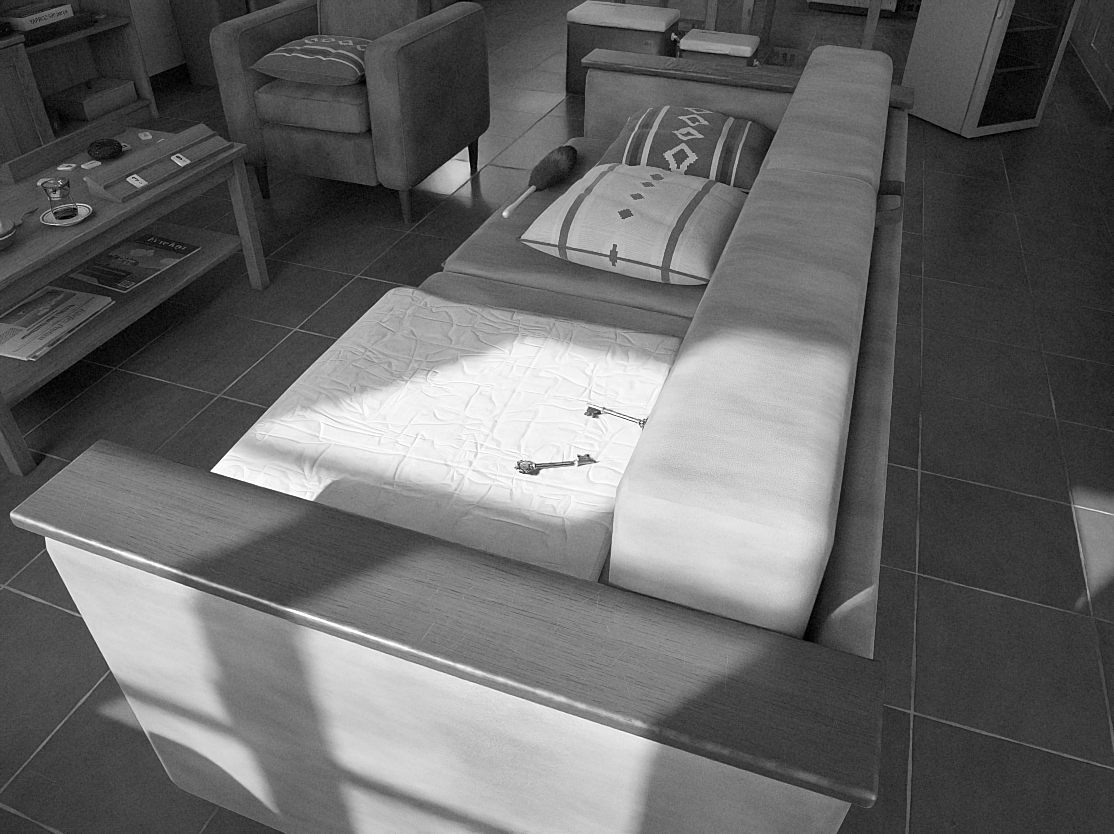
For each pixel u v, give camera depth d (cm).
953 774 129.7
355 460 121.8
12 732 131.4
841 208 120.7
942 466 189.1
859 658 72.9
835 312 97.2
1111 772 130.0
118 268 223.0
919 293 253.2
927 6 363.6
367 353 141.5
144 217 196.8
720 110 220.4
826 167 136.2
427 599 77.2
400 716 81.1
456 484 118.3
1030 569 164.5
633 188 166.8
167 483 88.7
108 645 95.9
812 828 68.9
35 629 147.6
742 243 111.4
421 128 264.5
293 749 94.8
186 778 113.7
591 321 154.3
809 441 78.1
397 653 73.5
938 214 300.6
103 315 204.7
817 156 137.7
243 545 81.9
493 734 77.0
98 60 357.4
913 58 378.1
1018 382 216.6
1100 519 176.2
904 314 242.9
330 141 268.9
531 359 143.6
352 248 268.1
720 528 71.8
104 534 82.5
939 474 186.9
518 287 164.3
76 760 128.1
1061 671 145.3
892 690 142.0
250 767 102.8
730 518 71.5
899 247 144.0
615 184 168.2
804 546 70.3
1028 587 160.8
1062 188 324.9
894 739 134.6
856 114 155.7
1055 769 130.4
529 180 196.7
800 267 105.7
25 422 194.4
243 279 250.8
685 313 160.7
